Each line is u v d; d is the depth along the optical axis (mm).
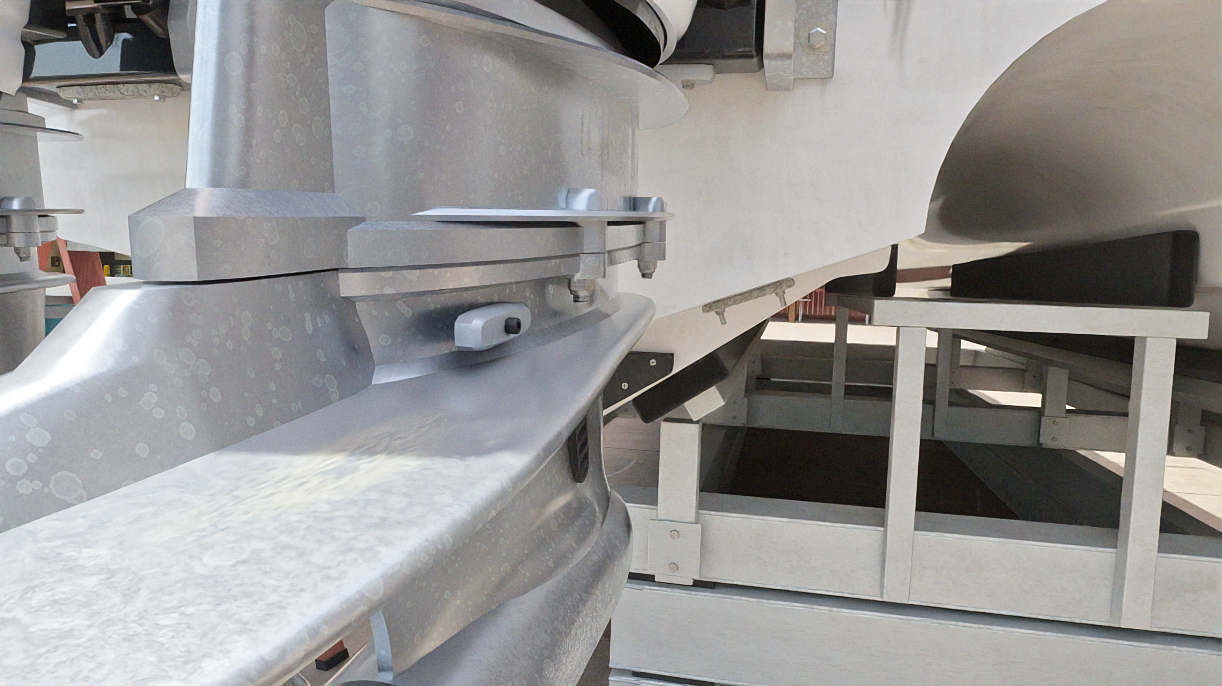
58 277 919
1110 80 1203
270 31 287
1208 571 1424
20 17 820
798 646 1587
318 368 312
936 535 1530
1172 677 1431
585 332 518
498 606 498
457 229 368
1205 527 2198
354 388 336
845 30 897
